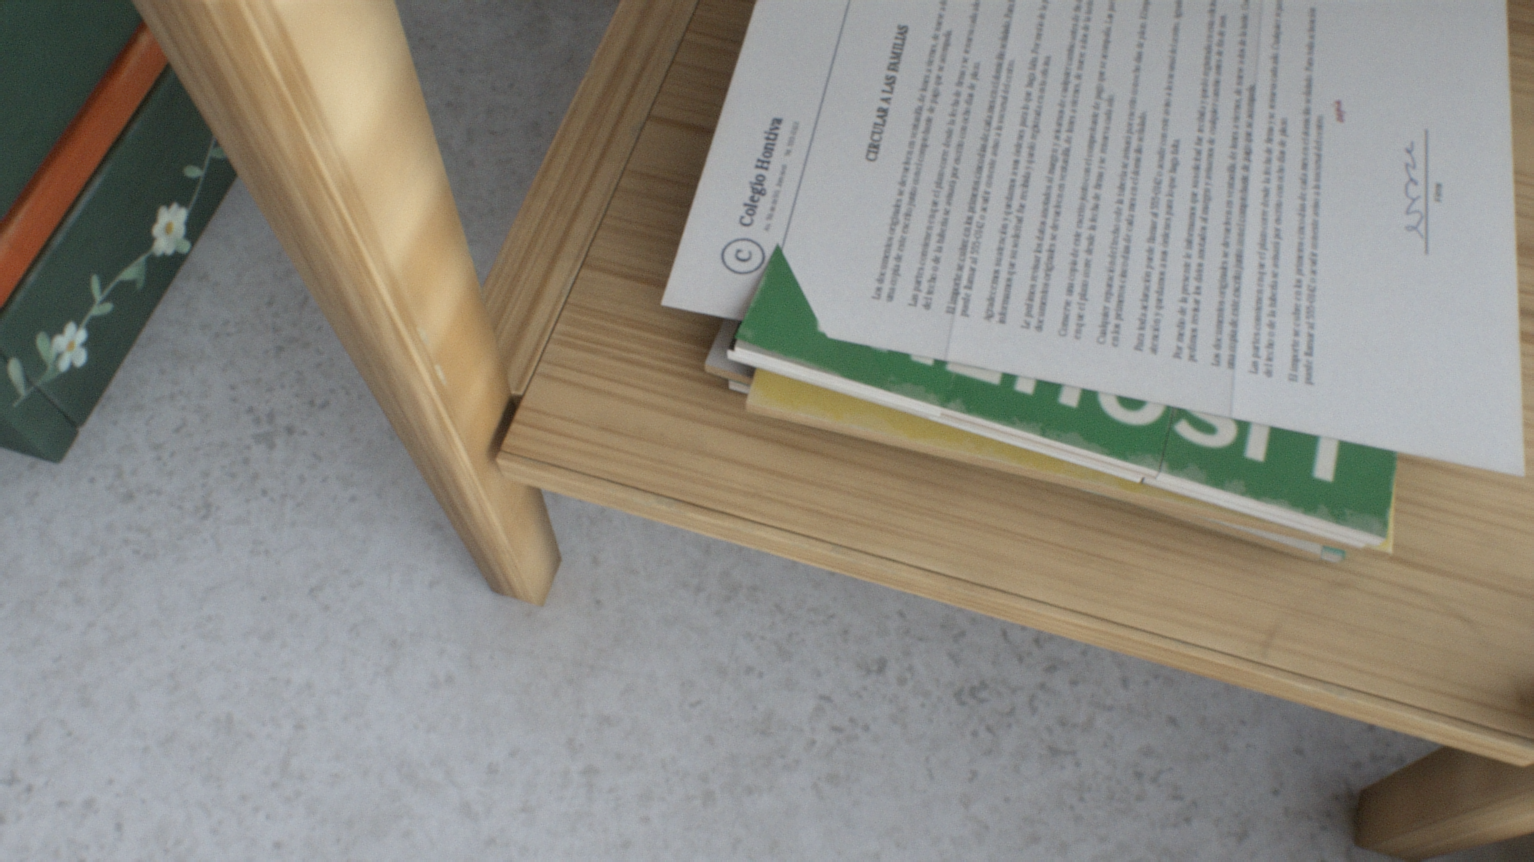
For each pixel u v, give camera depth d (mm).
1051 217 446
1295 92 473
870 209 446
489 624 574
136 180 602
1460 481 436
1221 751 554
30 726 551
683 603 580
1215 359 421
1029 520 427
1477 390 418
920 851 533
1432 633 412
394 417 420
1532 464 440
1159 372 418
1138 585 418
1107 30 485
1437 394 417
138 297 627
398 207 319
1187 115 468
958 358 419
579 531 595
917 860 532
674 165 492
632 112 503
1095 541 424
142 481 603
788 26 483
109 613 574
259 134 287
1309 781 549
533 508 517
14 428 571
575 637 572
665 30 522
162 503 598
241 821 534
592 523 597
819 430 441
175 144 623
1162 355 421
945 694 563
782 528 425
